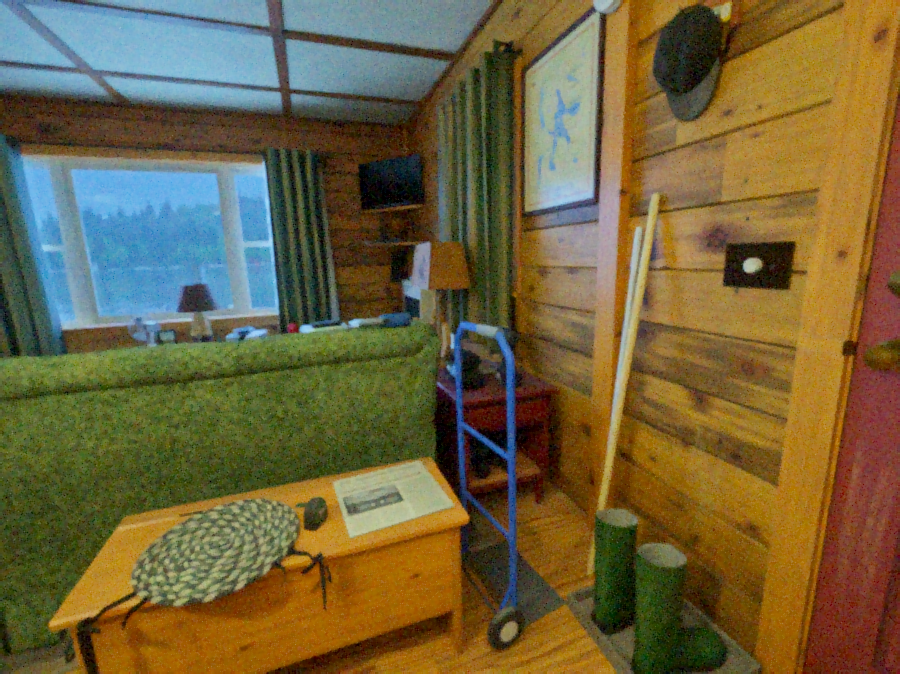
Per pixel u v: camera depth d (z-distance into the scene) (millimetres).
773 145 947
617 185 1362
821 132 858
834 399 865
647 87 1265
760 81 960
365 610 1031
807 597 956
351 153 3874
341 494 1179
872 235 796
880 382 805
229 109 3433
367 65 2732
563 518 1739
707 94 1063
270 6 2048
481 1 2086
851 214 810
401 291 4262
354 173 3923
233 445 1259
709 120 1087
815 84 861
